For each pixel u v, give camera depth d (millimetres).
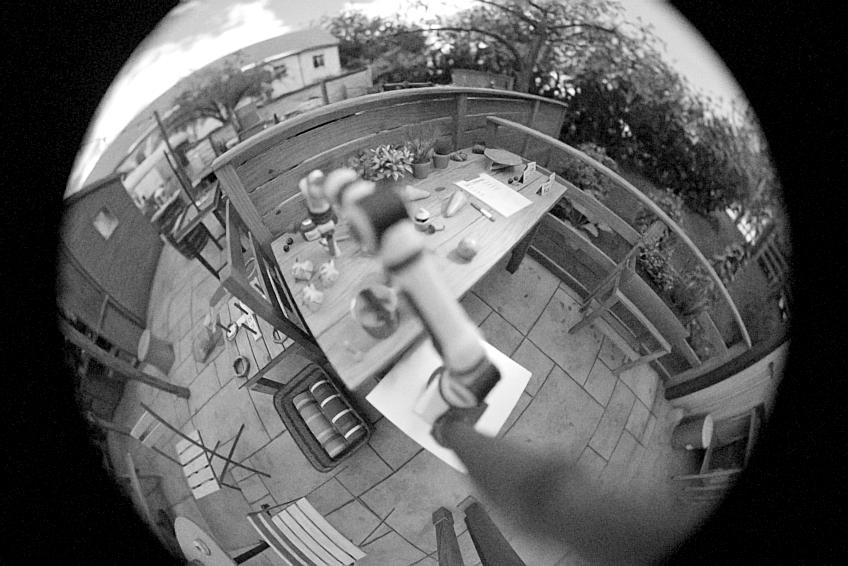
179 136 2087
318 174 378
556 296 1480
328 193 257
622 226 900
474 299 1474
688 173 1651
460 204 734
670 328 605
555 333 1309
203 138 1663
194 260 1767
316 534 332
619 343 1003
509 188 881
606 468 686
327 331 505
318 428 856
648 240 753
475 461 105
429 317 253
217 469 597
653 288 692
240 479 624
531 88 3146
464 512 679
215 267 1676
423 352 650
